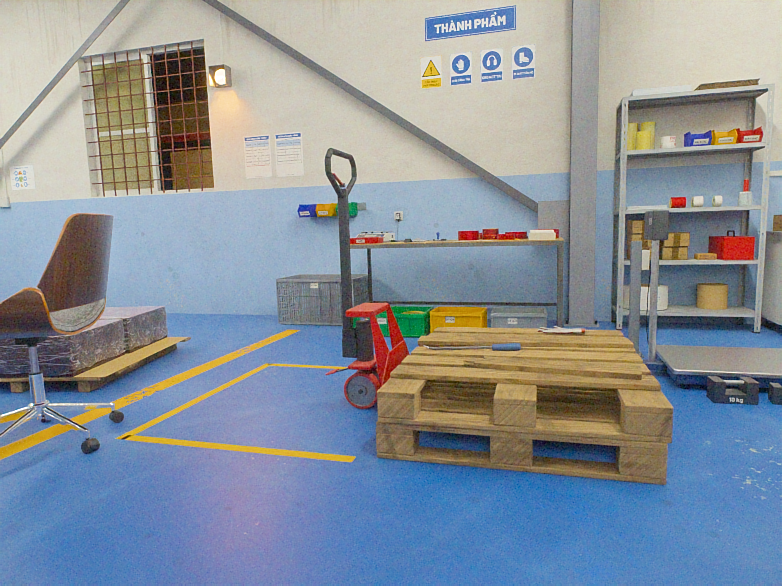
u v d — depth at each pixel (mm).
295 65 5181
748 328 4222
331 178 2410
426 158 4951
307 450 2127
